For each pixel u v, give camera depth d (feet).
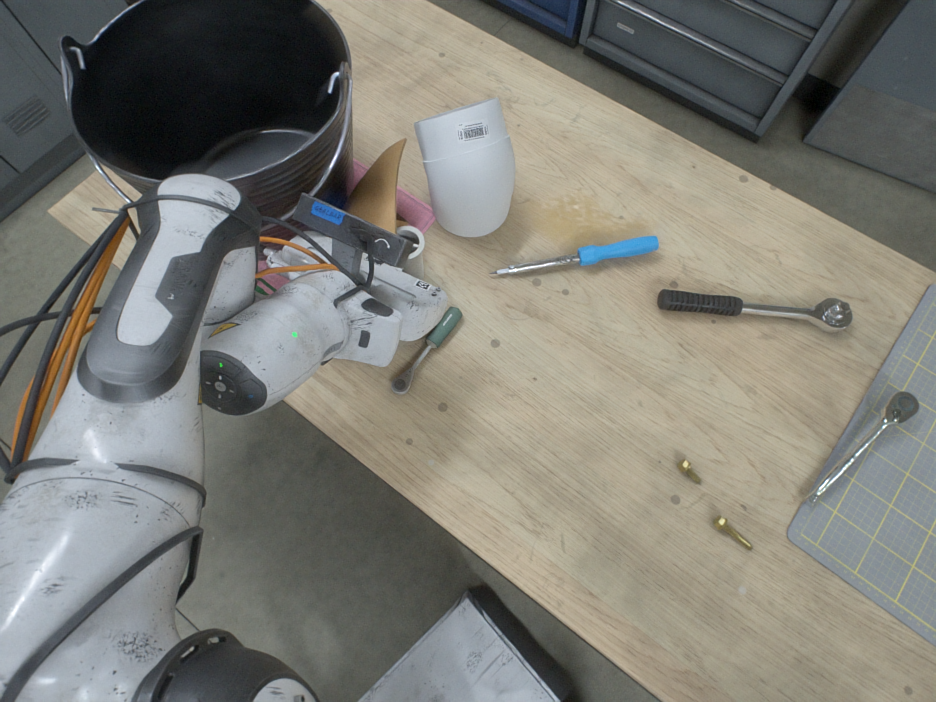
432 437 2.454
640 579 2.240
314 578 4.852
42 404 1.296
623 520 2.322
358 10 3.406
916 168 6.082
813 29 5.199
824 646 2.150
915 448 2.412
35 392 1.285
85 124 2.246
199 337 1.365
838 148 6.330
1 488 5.148
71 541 0.988
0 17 5.103
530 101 3.138
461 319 2.658
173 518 1.148
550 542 2.293
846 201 6.213
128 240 2.829
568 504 2.347
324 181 2.257
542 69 3.223
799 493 2.357
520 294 2.703
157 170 2.675
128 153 2.479
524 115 3.102
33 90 5.654
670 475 2.387
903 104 5.617
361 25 3.361
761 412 2.484
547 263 2.700
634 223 2.844
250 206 1.675
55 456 1.112
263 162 2.975
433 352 2.598
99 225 2.863
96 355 1.187
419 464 2.412
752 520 2.319
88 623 0.934
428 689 2.513
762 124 6.111
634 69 6.573
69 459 1.101
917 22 5.005
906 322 2.635
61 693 0.894
